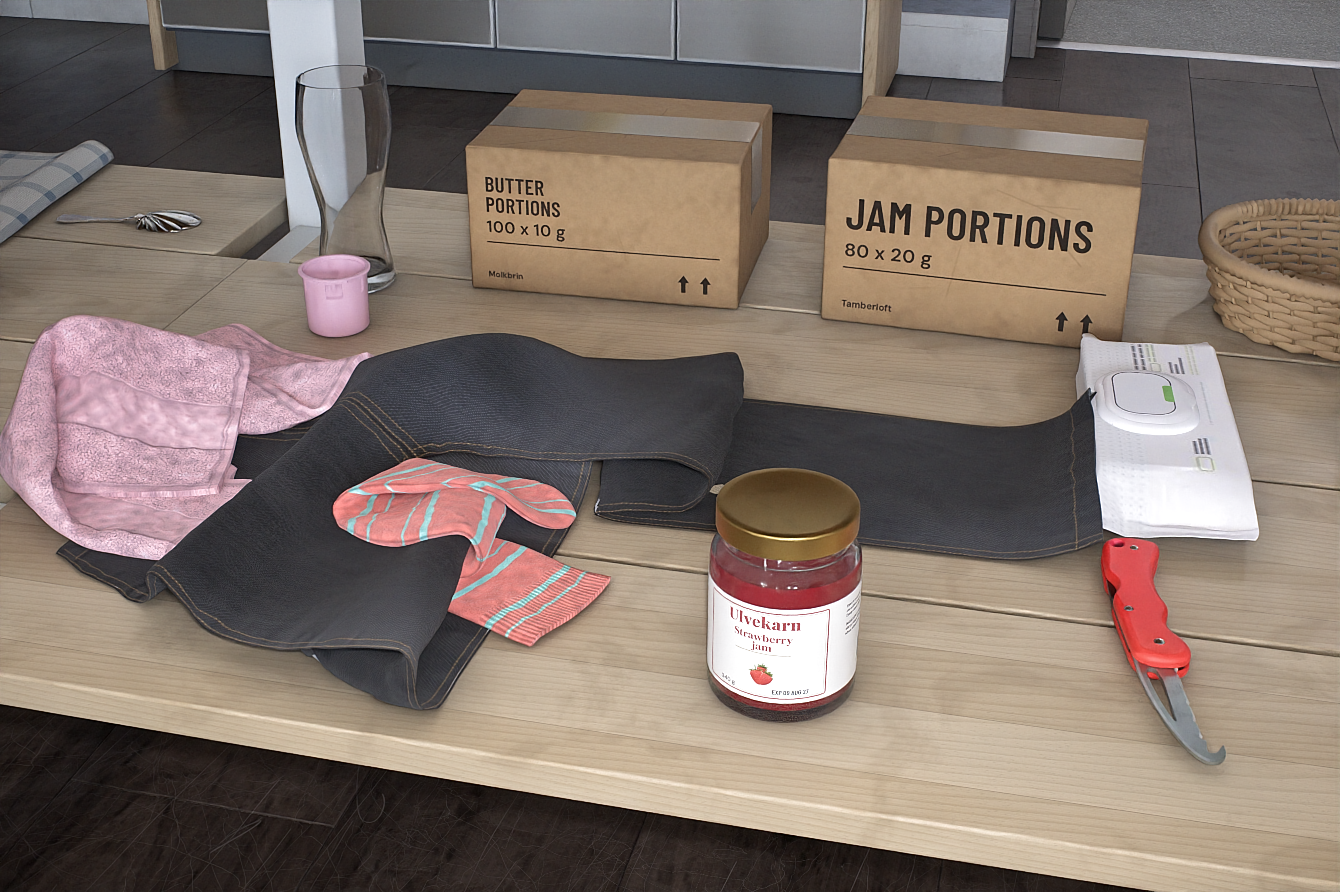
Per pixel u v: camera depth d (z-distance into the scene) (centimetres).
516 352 106.8
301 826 111.6
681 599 91.6
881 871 108.1
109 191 147.6
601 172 122.4
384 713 82.6
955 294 120.3
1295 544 96.7
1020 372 116.3
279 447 104.5
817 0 235.0
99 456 99.8
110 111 248.8
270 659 86.5
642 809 79.3
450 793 114.7
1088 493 96.7
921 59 264.3
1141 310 125.7
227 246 136.9
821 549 78.0
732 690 82.2
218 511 91.1
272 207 144.1
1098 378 107.8
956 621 89.8
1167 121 246.2
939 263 119.5
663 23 241.5
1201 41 285.4
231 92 257.0
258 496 93.4
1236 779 78.4
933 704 83.4
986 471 103.4
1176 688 83.1
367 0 250.3
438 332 121.7
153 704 83.6
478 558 90.9
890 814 76.3
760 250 134.4
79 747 118.7
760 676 80.9
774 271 131.9
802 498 80.7
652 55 244.1
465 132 240.0
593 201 123.5
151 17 259.4
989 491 101.2
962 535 96.9
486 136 125.5
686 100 133.5
